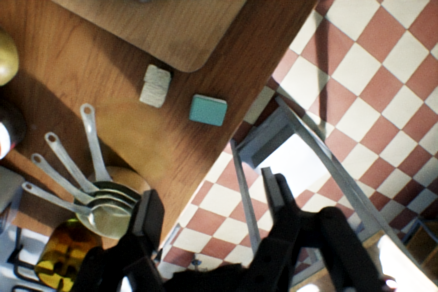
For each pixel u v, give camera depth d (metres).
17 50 0.233
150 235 0.142
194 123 0.292
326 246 0.120
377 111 1.298
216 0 0.212
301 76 1.181
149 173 0.322
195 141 0.304
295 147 1.084
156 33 0.223
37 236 0.443
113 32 0.220
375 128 1.351
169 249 1.745
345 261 0.094
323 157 0.742
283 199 0.137
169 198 0.345
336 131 1.345
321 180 1.513
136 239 0.129
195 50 0.234
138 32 0.221
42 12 0.218
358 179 1.535
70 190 0.274
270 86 1.199
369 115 1.306
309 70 1.167
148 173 0.322
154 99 0.259
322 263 0.546
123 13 0.212
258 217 1.632
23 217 0.351
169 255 1.777
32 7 0.215
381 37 1.094
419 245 1.888
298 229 0.114
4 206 0.272
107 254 0.128
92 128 0.239
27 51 0.235
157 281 0.100
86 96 0.266
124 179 0.291
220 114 0.271
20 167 0.306
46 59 0.241
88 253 0.127
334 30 1.074
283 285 0.113
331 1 1.008
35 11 0.217
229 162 1.403
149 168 0.318
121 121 0.284
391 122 1.339
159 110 0.281
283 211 0.124
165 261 1.812
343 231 0.105
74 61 0.246
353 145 1.399
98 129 0.287
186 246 1.735
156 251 0.145
